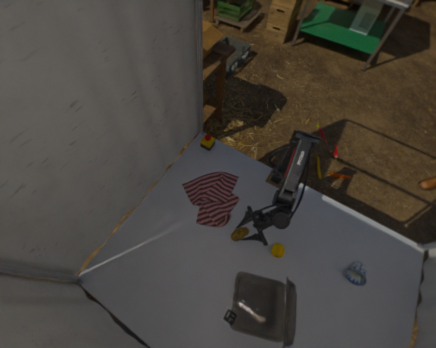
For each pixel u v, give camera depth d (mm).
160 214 1083
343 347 828
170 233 1037
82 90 558
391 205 1907
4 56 383
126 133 792
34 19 398
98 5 484
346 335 847
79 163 668
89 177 736
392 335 847
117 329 809
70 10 446
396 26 3566
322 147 2216
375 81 2779
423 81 2820
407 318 876
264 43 3162
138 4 569
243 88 2649
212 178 1190
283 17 2893
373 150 2211
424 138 2311
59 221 702
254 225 833
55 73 480
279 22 2966
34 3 385
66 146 598
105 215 926
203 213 1088
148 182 1120
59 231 730
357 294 921
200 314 875
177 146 1199
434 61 3082
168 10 673
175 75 873
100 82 597
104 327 752
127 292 909
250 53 3026
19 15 374
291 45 3140
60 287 771
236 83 2694
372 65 2956
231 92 2608
